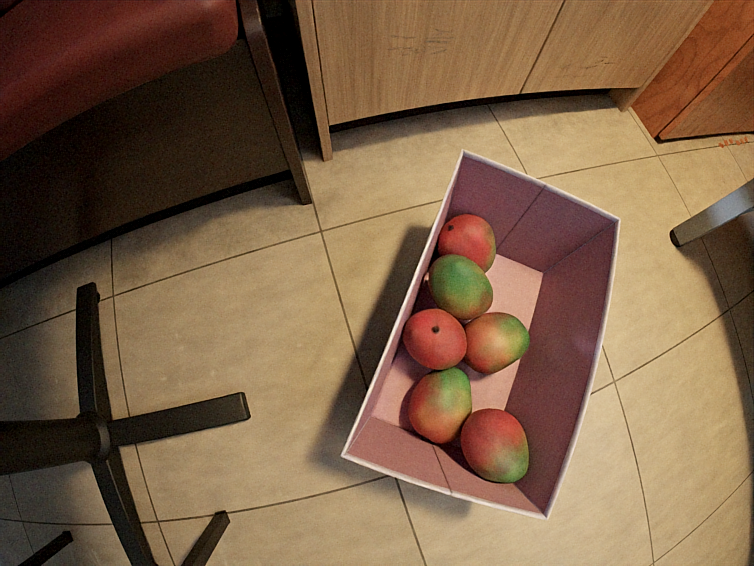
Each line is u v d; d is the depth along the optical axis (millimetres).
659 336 605
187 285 609
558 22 458
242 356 577
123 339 574
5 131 226
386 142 709
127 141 375
